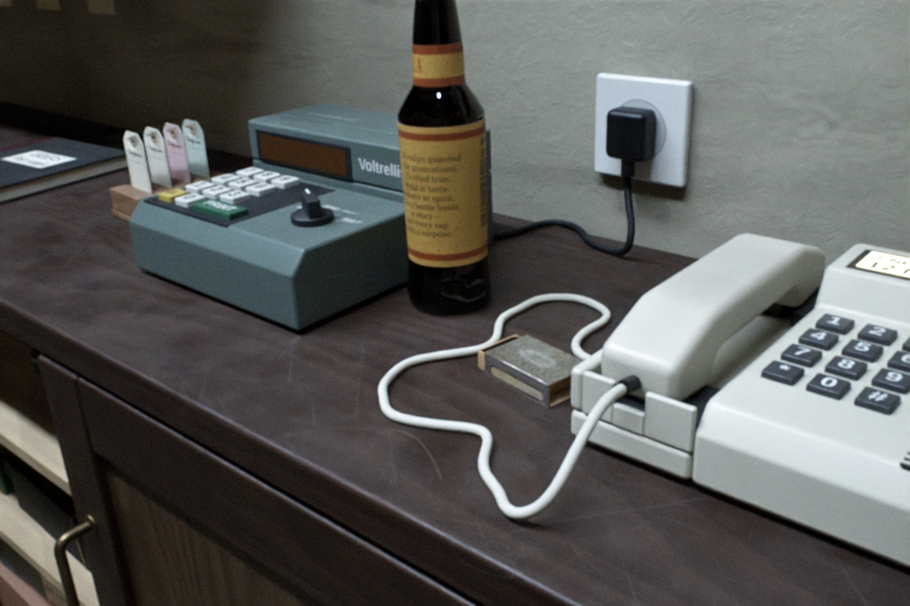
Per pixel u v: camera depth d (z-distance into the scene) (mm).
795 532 420
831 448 402
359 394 555
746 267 514
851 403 431
